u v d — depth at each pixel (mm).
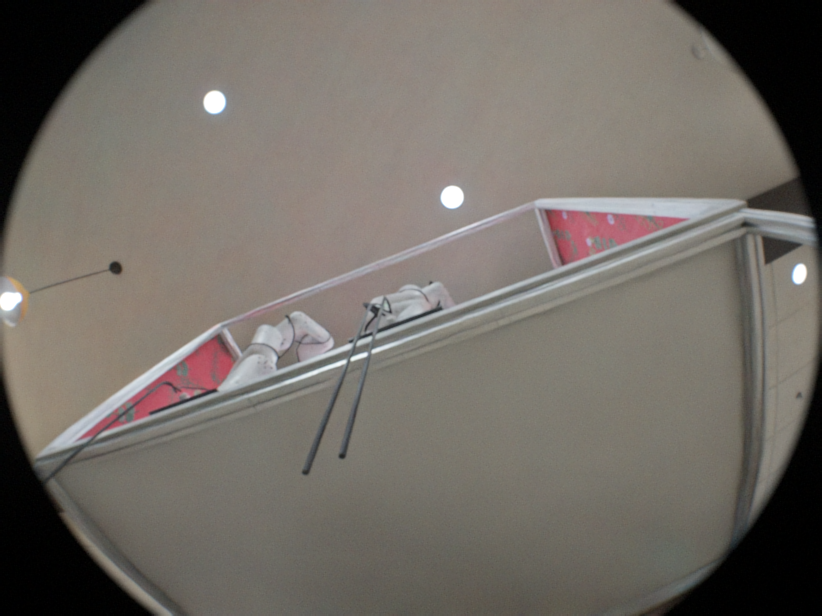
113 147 2516
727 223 492
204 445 649
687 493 693
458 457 653
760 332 546
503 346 586
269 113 2473
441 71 2393
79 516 708
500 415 625
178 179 2604
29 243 2731
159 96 2414
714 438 649
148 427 626
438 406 620
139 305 2908
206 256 2785
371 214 2691
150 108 2439
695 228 521
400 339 570
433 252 2777
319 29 2302
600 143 2528
